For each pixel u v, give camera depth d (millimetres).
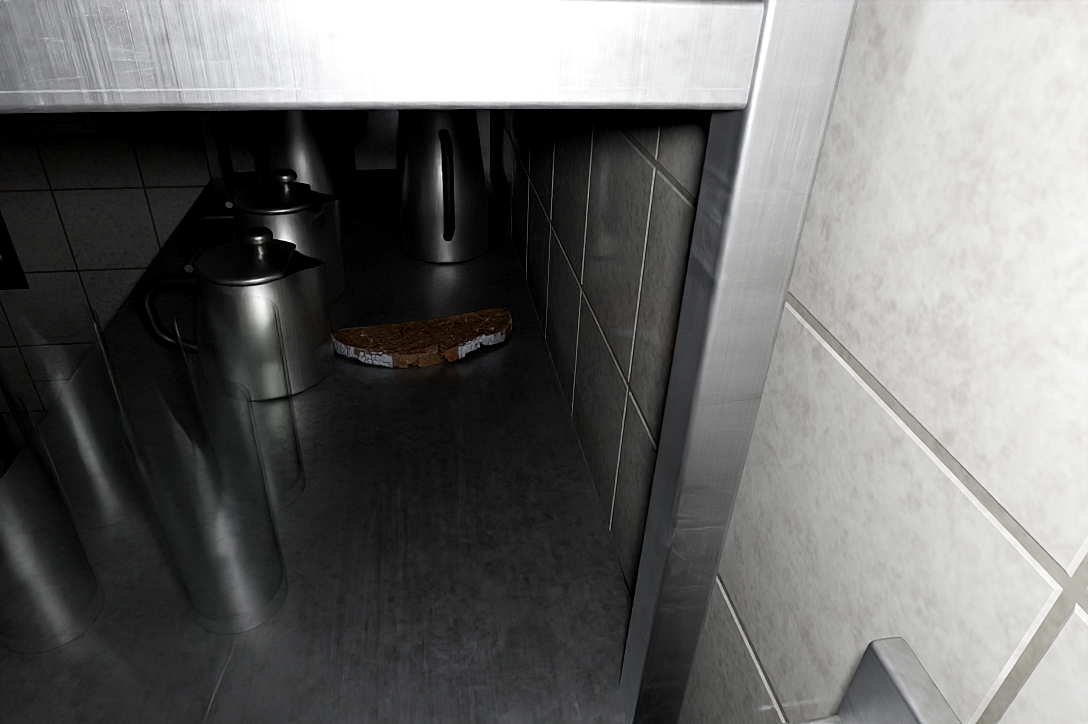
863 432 220
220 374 604
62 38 169
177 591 444
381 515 507
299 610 436
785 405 267
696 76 199
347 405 617
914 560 199
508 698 392
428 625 431
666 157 380
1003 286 163
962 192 173
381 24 179
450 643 420
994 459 168
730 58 198
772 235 228
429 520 505
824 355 239
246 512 504
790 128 209
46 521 489
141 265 1283
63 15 167
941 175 180
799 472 260
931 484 190
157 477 531
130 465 541
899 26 192
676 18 190
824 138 213
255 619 429
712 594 350
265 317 584
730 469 282
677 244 371
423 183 820
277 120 826
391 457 561
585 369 606
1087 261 141
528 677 403
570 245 637
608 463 545
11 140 1137
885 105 200
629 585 504
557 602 449
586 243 575
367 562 470
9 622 419
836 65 201
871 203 209
